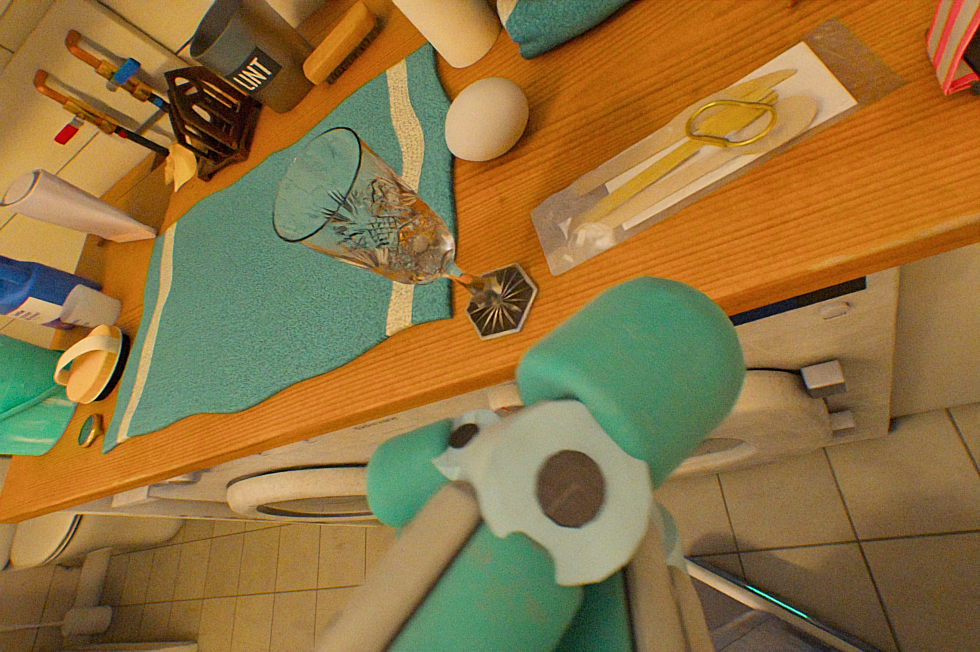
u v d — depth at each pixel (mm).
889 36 321
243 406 564
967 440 900
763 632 658
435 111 551
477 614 53
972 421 905
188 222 833
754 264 320
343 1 807
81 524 1773
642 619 66
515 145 476
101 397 792
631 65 431
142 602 2107
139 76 924
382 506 114
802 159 325
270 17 697
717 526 1068
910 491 919
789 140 334
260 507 1039
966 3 244
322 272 571
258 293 634
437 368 436
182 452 617
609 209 384
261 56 697
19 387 789
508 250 437
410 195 305
